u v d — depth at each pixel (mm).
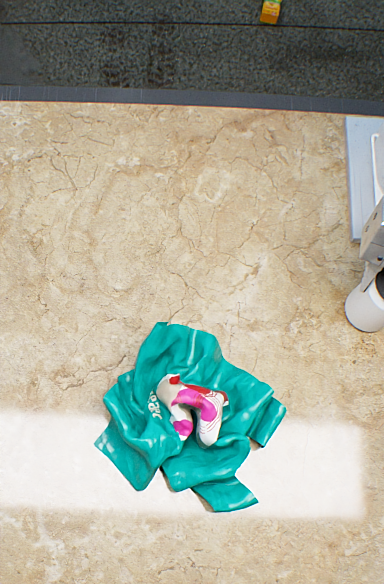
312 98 968
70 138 956
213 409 790
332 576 840
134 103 969
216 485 854
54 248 924
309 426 876
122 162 948
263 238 925
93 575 844
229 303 908
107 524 855
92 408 883
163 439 806
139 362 841
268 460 868
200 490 846
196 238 925
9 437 877
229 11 2029
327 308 905
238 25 2019
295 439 873
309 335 899
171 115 961
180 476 831
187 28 2018
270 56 1997
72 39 2013
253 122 958
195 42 2008
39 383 890
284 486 862
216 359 861
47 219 933
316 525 852
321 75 1984
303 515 855
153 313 906
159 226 929
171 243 924
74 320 905
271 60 1994
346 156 940
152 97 970
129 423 817
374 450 869
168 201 936
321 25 2018
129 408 845
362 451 869
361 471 864
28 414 882
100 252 923
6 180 944
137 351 897
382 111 964
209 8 2031
